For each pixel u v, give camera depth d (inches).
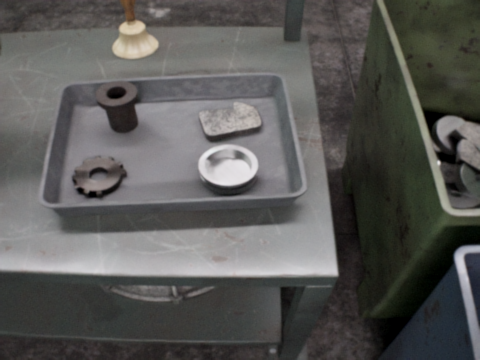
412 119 30.58
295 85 35.73
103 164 30.40
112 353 43.68
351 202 54.06
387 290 36.98
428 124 51.08
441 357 25.20
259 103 34.42
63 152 31.24
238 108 33.19
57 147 30.41
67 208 27.58
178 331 40.33
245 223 28.89
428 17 39.81
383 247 38.32
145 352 43.87
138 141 32.23
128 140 32.27
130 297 41.38
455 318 23.65
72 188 29.96
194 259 27.46
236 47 38.18
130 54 37.02
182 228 28.61
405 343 31.87
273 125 33.23
